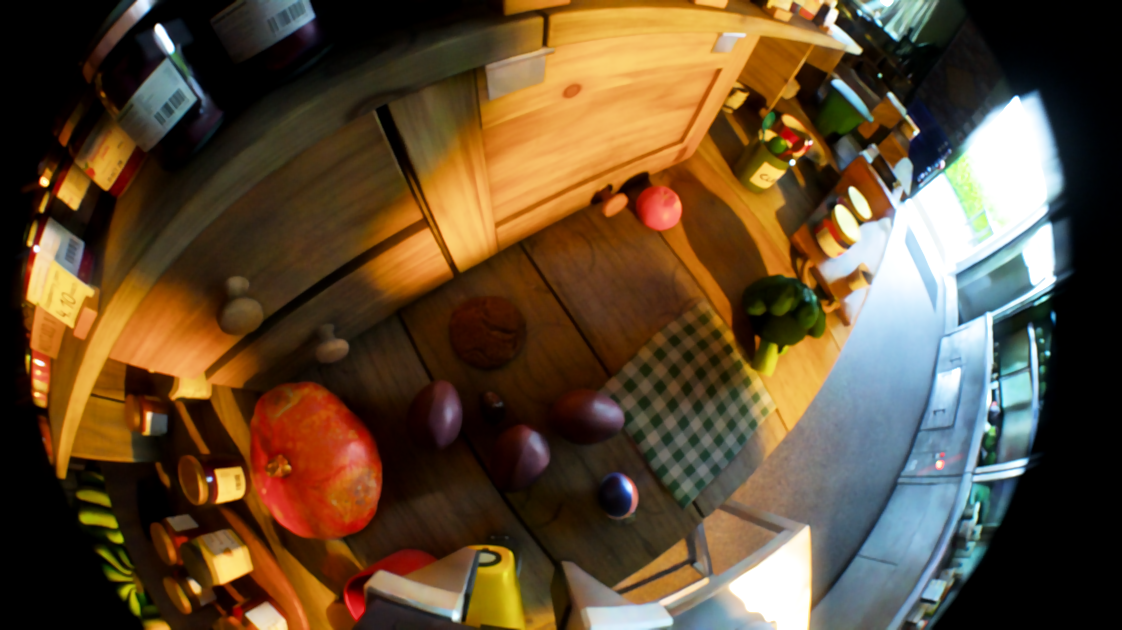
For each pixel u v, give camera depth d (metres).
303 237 0.183
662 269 0.407
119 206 0.088
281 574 0.203
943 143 0.642
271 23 0.075
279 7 0.071
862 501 0.760
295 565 0.239
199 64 0.066
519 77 0.178
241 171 0.104
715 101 0.339
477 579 0.136
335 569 0.249
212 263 0.135
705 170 0.476
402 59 0.117
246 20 0.063
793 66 0.404
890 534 0.520
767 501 0.817
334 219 0.191
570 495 0.311
